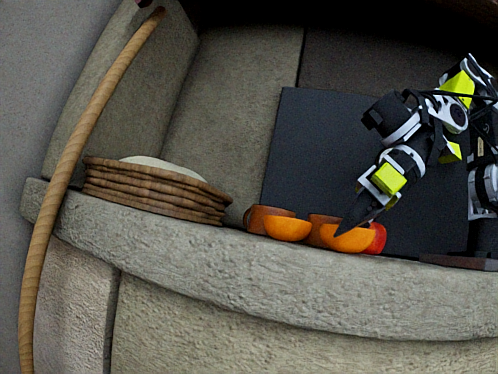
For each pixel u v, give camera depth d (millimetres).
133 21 422
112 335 298
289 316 207
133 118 507
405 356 204
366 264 205
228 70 660
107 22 458
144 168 311
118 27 414
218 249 235
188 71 681
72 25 369
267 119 600
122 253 256
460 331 165
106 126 435
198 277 232
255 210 421
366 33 603
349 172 506
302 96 568
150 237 253
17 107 309
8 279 310
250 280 222
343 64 594
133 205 315
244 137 602
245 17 704
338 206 495
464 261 256
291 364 232
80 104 381
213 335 256
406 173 270
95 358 278
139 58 474
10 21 216
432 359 194
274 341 241
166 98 610
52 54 350
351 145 517
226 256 231
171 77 608
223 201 460
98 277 298
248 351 244
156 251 248
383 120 288
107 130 440
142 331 272
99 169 340
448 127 279
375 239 363
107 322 291
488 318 158
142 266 247
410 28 622
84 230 276
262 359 239
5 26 210
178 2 542
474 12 324
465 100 290
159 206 315
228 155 600
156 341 266
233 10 780
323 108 550
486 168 296
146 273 244
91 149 410
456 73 327
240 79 644
